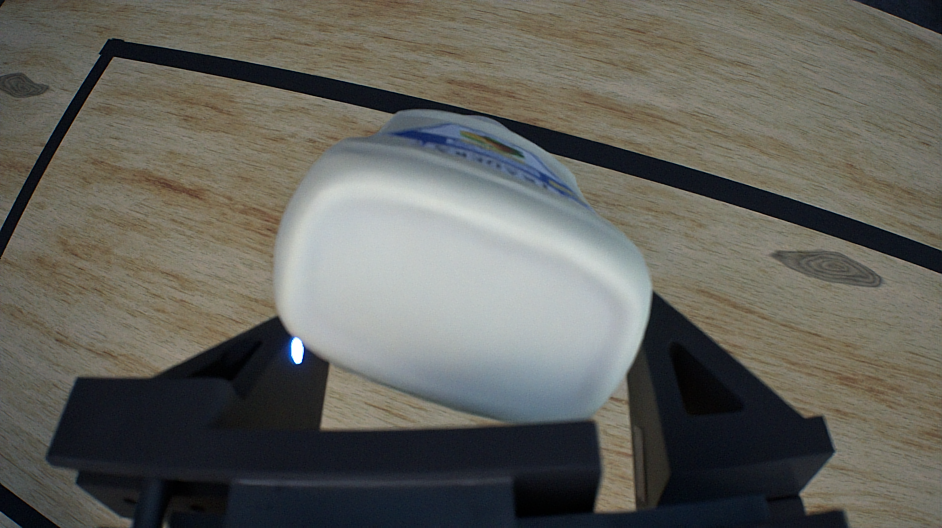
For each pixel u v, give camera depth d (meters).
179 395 0.087
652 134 0.494
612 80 0.517
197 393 0.087
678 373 0.122
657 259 0.456
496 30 0.546
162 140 0.535
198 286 0.478
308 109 0.531
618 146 0.493
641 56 0.524
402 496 0.076
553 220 0.100
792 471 0.099
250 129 0.529
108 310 0.478
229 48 0.568
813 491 0.383
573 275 0.100
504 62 0.532
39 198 0.528
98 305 0.480
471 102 0.519
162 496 0.081
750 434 0.100
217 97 0.547
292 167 0.511
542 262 0.100
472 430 0.079
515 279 0.101
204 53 0.570
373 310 0.103
